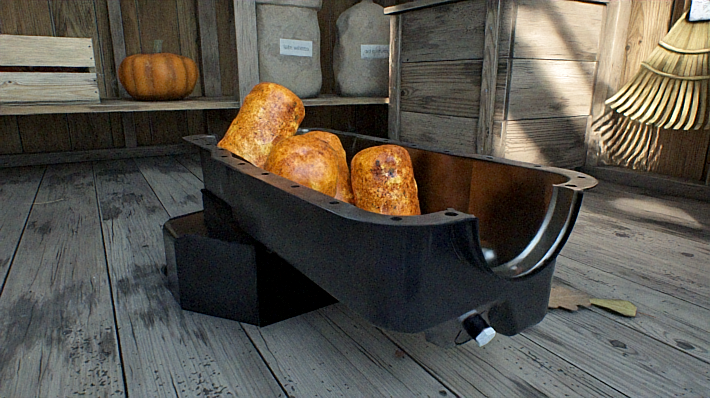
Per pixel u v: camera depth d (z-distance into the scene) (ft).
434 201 1.776
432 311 1.027
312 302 1.893
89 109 3.788
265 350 1.629
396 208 1.651
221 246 1.750
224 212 1.936
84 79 3.932
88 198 3.669
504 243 1.540
